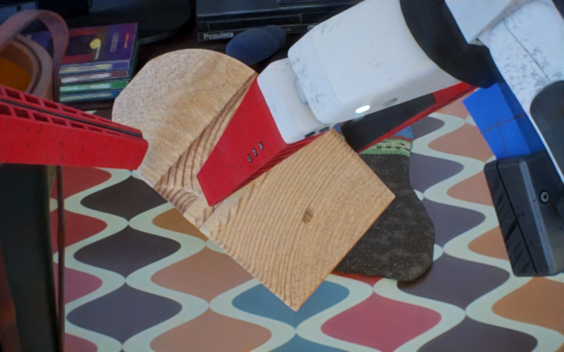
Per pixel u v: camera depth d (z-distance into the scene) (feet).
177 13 5.855
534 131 1.270
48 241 2.759
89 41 5.301
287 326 3.370
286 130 1.382
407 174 4.026
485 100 1.305
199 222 1.776
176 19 5.791
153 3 5.979
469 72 1.265
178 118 1.944
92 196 4.081
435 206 3.887
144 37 5.638
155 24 5.733
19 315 2.625
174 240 3.804
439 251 3.654
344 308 3.429
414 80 1.296
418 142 4.276
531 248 1.264
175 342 3.334
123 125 1.880
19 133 1.718
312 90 1.333
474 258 3.607
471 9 1.109
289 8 5.596
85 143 1.799
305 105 1.375
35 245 2.655
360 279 3.552
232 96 1.895
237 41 5.317
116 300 3.530
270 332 3.350
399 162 4.082
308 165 1.787
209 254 3.721
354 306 3.434
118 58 5.108
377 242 3.653
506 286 3.467
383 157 4.118
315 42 1.311
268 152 1.457
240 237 1.770
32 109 1.774
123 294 3.555
